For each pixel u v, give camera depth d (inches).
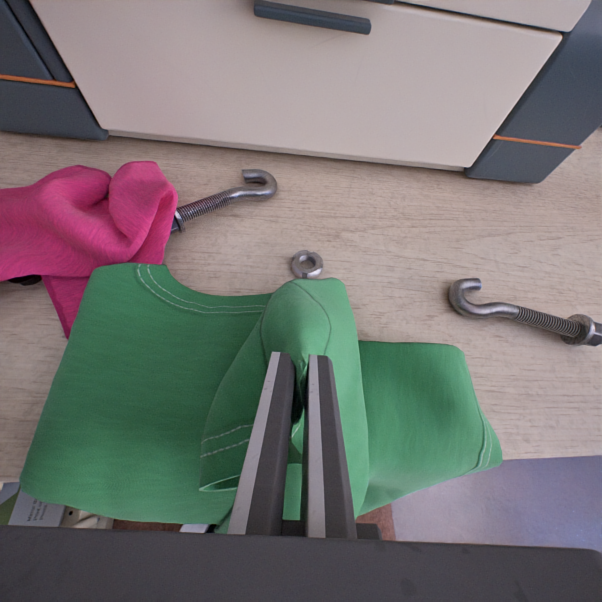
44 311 7.01
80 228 6.90
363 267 9.02
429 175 11.90
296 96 8.72
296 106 8.99
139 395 5.56
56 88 8.44
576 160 14.17
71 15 6.93
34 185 8.49
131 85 8.33
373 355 7.03
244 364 4.86
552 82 8.63
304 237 9.31
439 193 11.40
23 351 6.50
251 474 2.08
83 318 6.16
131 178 8.33
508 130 9.98
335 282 7.18
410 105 9.06
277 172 10.71
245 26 7.21
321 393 3.05
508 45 7.71
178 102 8.79
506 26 7.38
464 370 6.69
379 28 7.31
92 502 4.95
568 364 8.28
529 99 9.06
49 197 6.98
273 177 9.91
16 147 9.56
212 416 4.63
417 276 9.14
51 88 8.43
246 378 4.73
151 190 7.75
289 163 11.06
